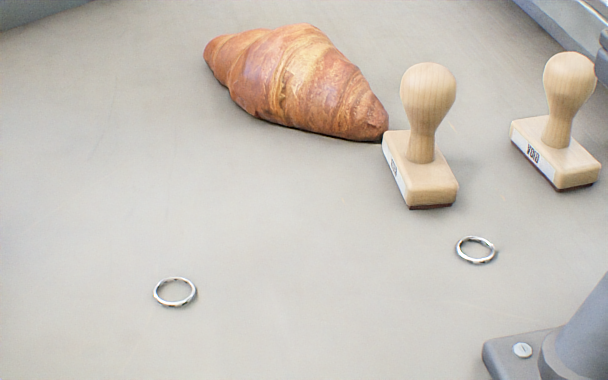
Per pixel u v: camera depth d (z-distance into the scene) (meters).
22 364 0.369
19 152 0.510
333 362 0.376
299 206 0.472
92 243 0.441
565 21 0.600
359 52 0.631
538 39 0.662
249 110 0.542
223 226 0.455
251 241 0.445
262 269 0.427
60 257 0.431
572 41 0.653
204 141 0.525
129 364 0.372
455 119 0.554
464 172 0.503
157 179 0.490
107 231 0.449
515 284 0.422
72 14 0.680
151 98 0.567
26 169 0.495
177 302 0.402
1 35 0.646
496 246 0.446
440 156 0.486
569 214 0.471
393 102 0.570
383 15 0.689
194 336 0.388
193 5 0.697
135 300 0.406
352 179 0.494
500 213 0.470
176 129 0.536
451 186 0.464
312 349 0.383
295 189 0.485
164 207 0.468
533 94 0.586
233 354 0.379
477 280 0.424
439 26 0.675
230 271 0.425
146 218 0.459
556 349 0.317
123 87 0.579
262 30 0.570
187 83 0.586
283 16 0.682
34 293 0.408
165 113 0.552
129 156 0.509
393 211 0.470
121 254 0.434
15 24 0.658
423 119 0.458
